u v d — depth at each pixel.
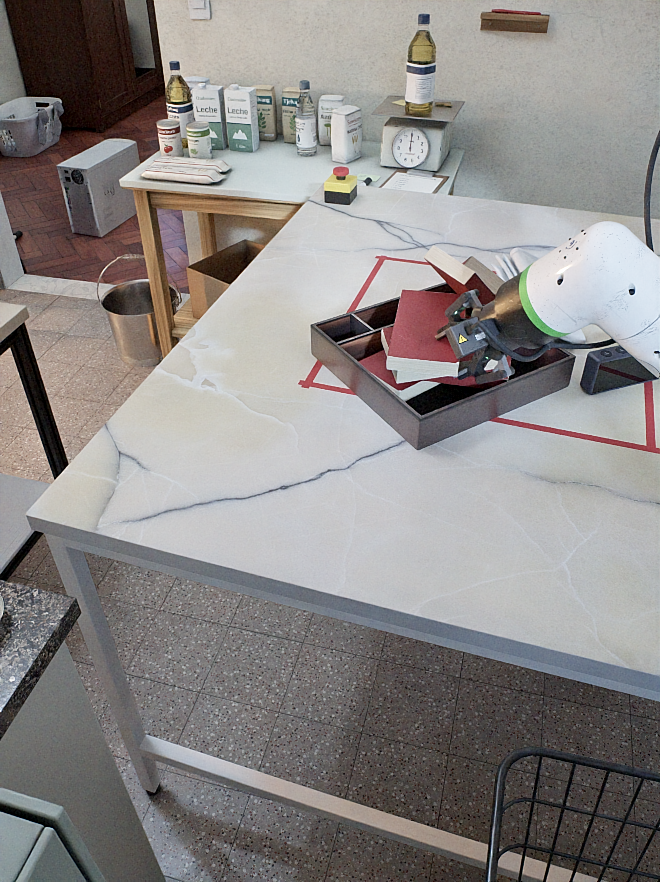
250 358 1.293
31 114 5.062
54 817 0.185
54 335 3.020
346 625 1.885
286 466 1.069
